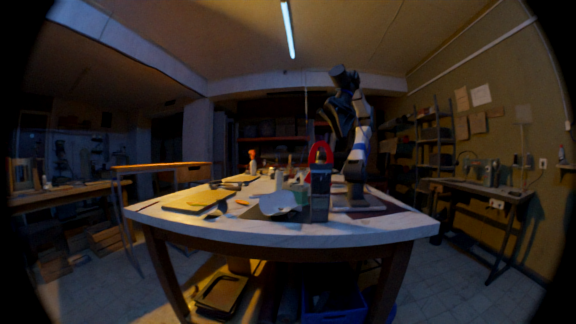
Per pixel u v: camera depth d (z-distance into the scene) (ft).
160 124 14.623
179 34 4.794
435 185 4.713
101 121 7.426
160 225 1.412
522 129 1.597
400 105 9.714
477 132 3.617
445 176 5.813
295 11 4.557
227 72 9.146
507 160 2.359
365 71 8.748
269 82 9.353
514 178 2.034
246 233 1.308
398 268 1.356
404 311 2.210
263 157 8.587
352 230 1.286
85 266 1.942
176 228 1.387
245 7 4.168
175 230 1.390
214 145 11.304
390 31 4.959
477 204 3.707
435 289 2.467
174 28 4.328
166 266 1.764
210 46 6.228
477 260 2.623
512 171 2.133
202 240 1.577
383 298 1.387
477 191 2.713
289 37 6.041
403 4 3.253
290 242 1.275
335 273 2.896
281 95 14.027
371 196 2.134
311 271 2.913
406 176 9.493
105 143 7.999
